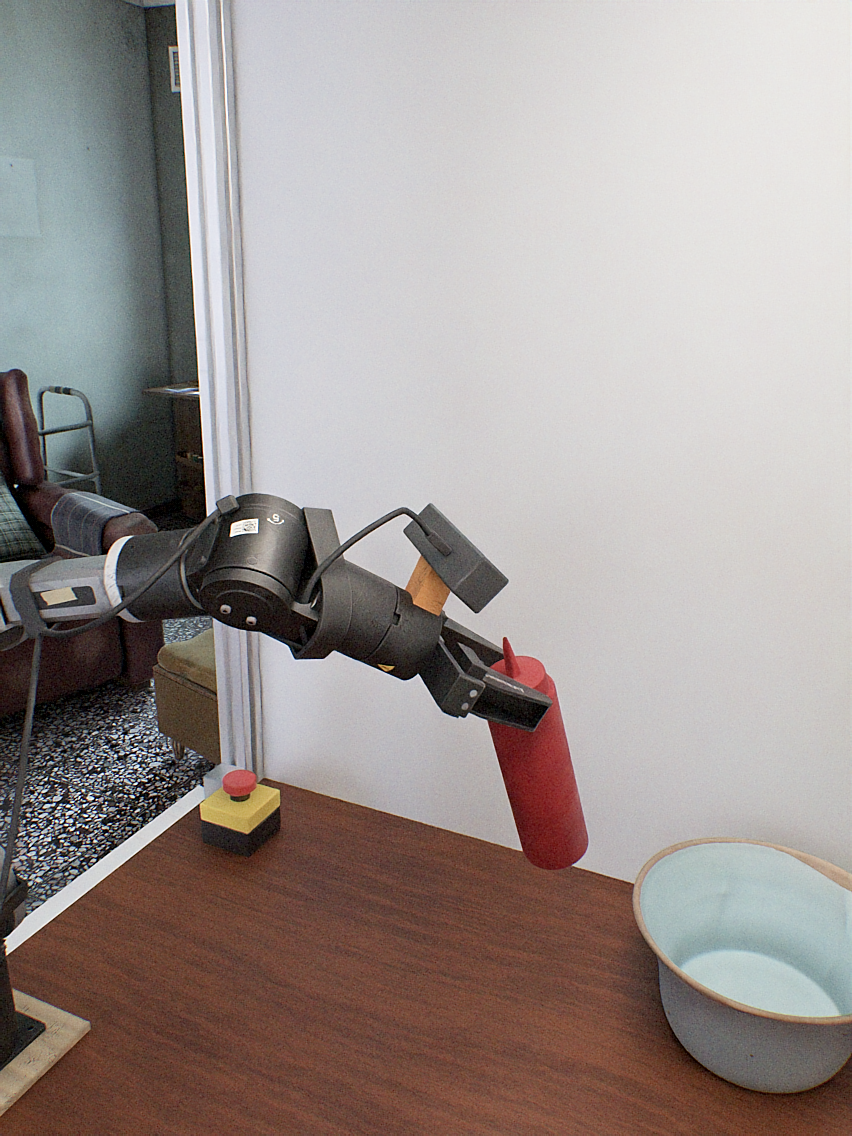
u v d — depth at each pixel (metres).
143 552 0.613
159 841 1.148
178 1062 0.844
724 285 0.869
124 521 3.073
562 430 0.972
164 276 5.070
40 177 4.294
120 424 4.964
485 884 1.082
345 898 1.055
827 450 0.872
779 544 0.913
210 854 1.126
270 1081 0.826
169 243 4.996
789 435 0.882
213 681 2.597
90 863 2.385
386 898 1.056
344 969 0.953
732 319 0.874
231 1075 0.832
